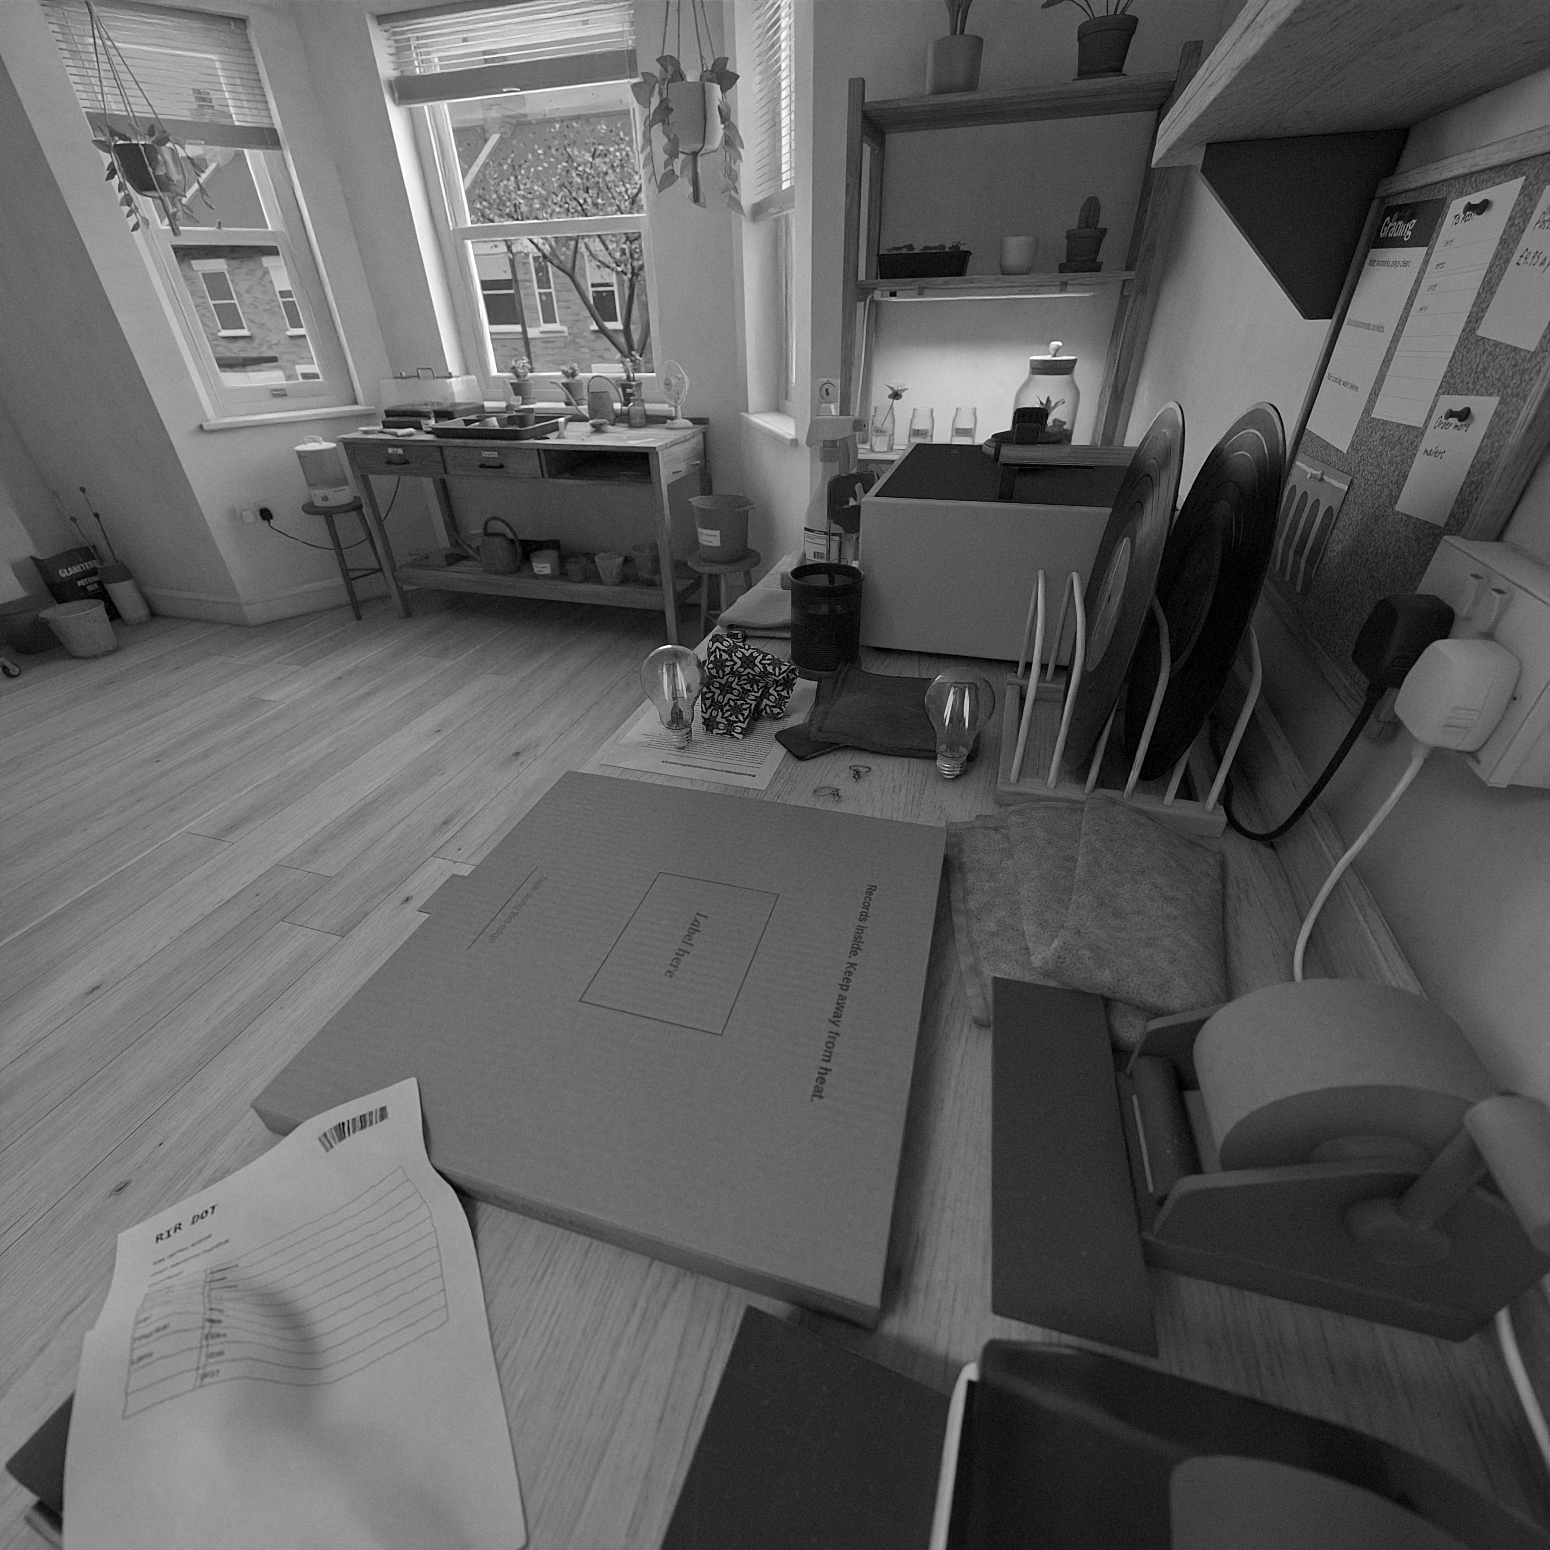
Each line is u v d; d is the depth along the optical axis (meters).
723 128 1.968
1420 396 0.523
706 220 2.734
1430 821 0.456
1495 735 0.362
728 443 3.153
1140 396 1.869
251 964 1.686
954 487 0.820
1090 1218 0.314
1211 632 0.525
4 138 2.561
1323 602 0.628
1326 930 0.471
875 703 0.744
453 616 3.544
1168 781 0.648
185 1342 0.283
